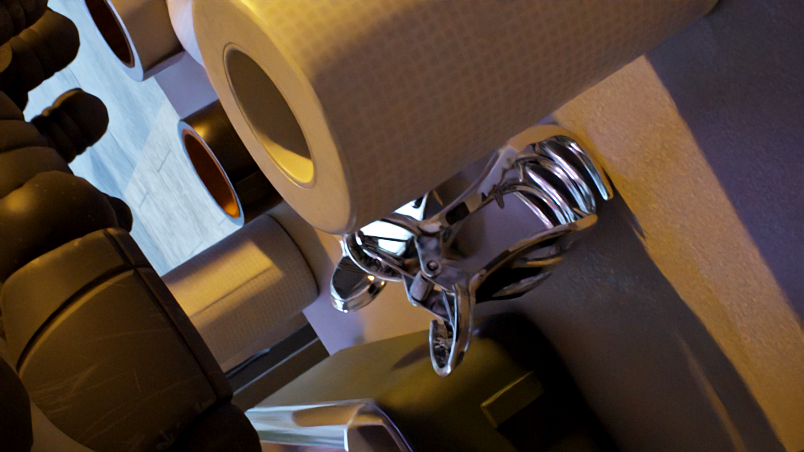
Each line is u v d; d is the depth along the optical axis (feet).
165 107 12.554
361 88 0.539
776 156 0.697
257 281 1.645
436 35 0.553
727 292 0.819
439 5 0.554
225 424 0.650
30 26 0.881
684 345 0.909
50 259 0.654
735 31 0.669
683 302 0.876
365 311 1.569
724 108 0.714
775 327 0.793
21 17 0.860
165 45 1.595
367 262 0.933
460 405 1.078
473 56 0.563
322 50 0.534
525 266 0.878
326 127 0.538
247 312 1.642
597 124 0.843
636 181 0.840
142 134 14.244
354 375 1.328
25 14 0.864
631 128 0.809
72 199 0.671
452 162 0.592
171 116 12.546
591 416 1.131
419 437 1.063
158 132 13.468
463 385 1.083
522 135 0.850
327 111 0.533
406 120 0.554
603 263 0.946
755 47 0.662
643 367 0.986
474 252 1.154
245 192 1.538
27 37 0.918
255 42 0.555
